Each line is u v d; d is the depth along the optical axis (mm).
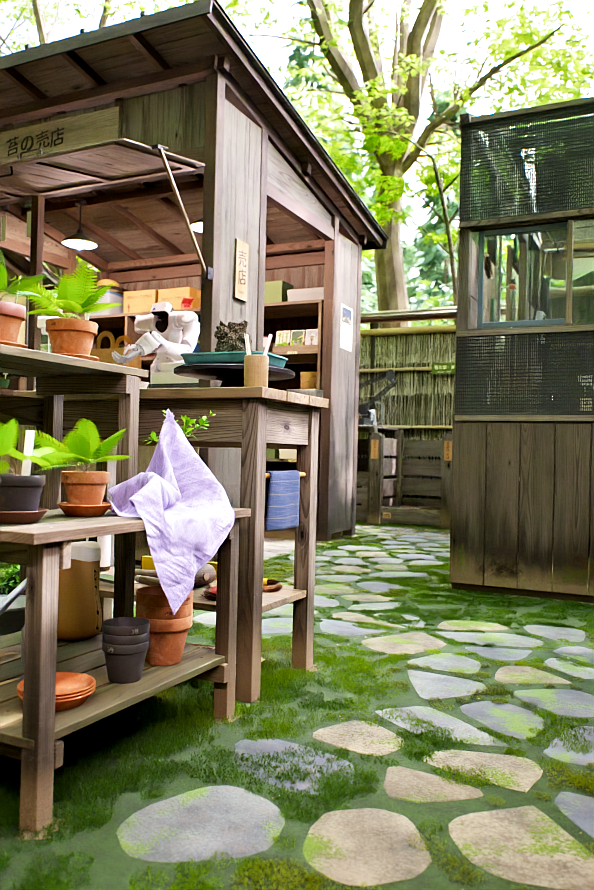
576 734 1621
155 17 3508
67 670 1525
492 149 3336
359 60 6973
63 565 1185
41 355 1527
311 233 5479
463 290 3389
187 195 5206
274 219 5430
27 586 1169
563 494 3177
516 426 3266
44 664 1162
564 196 3200
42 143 4149
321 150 4490
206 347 3674
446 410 6992
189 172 3787
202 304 3689
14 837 1143
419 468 6976
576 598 3160
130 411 1790
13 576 2353
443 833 1183
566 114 3204
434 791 1328
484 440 3324
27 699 1164
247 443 1791
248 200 3974
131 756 1450
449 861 1100
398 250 7627
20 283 1600
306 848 1126
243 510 1684
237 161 3865
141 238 5982
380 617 2728
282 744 1526
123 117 3942
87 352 1802
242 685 1785
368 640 2399
